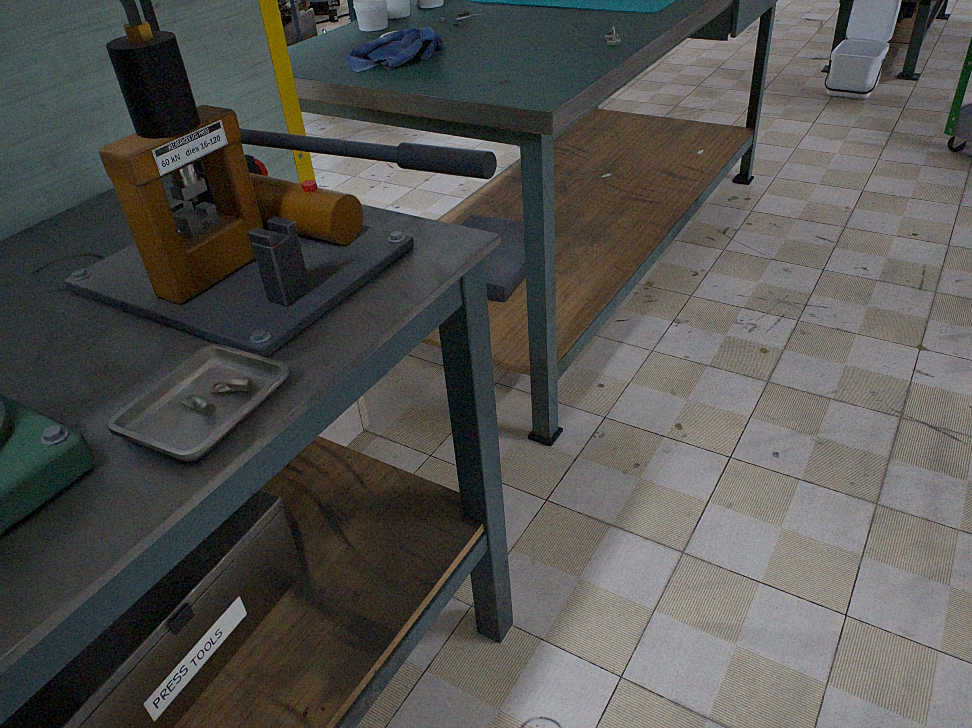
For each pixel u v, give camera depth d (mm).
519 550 1571
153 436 686
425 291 857
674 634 1396
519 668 1362
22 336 838
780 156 3040
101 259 970
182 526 660
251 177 959
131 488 638
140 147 749
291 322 799
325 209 892
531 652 1386
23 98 1025
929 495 1614
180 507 619
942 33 4192
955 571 1462
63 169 1096
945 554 1494
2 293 918
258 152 1392
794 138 3174
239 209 873
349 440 1861
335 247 925
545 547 1573
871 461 1703
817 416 1830
